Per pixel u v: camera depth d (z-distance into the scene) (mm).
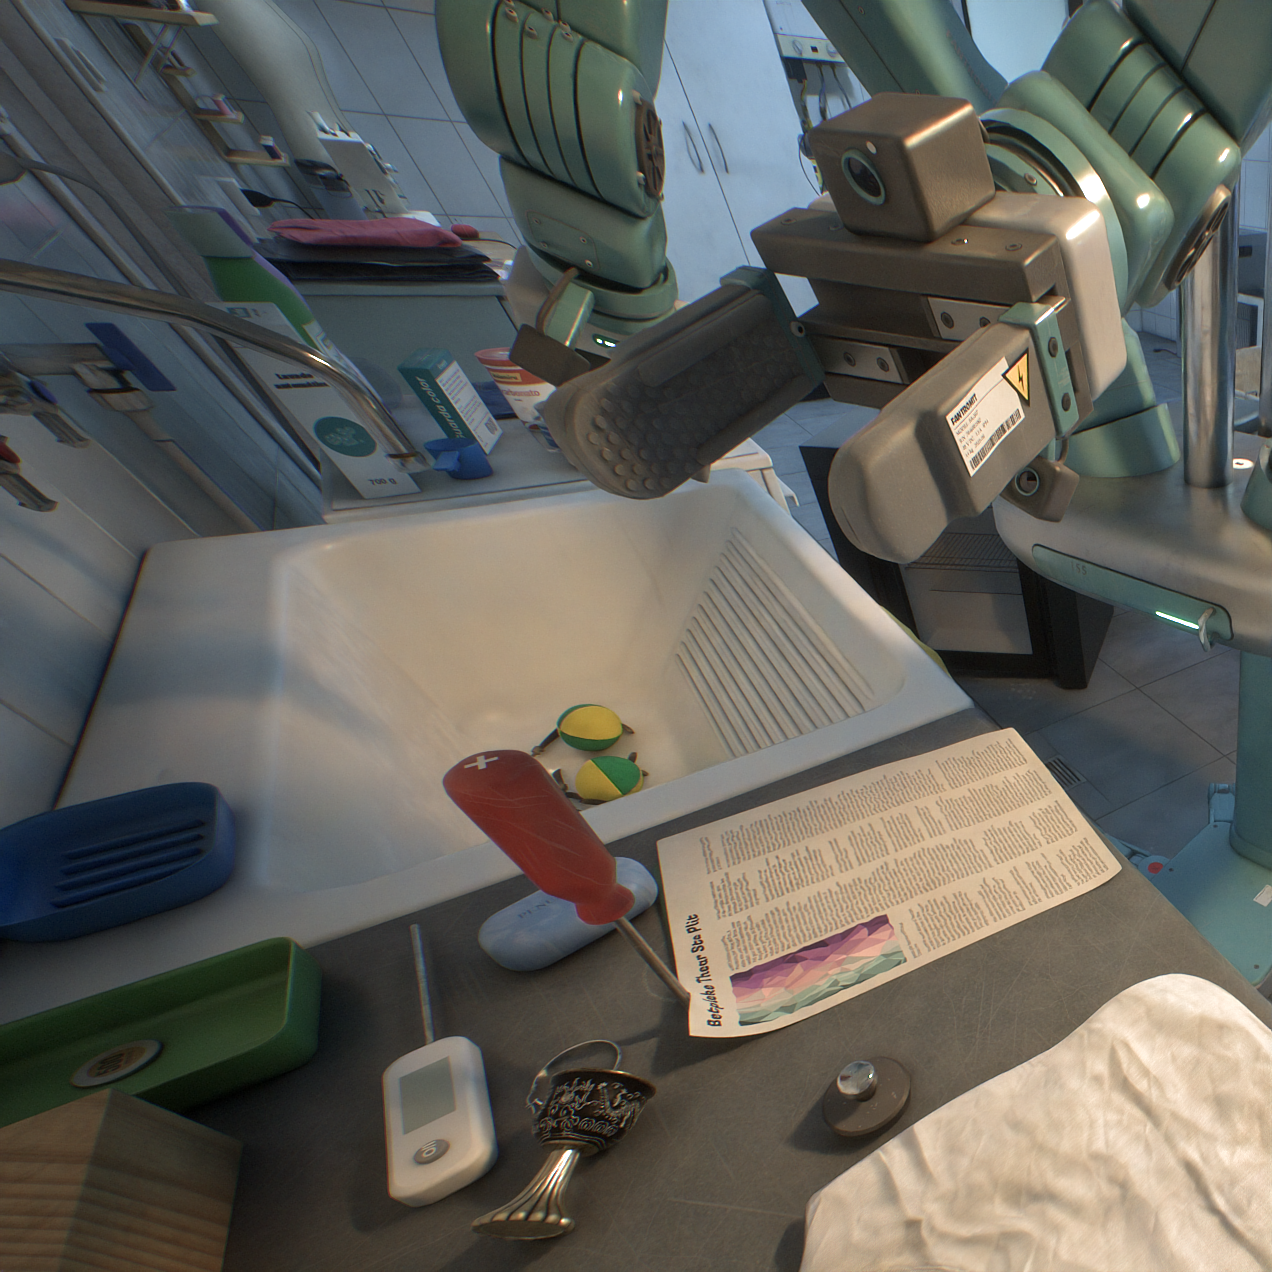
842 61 4073
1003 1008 469
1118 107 278
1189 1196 363
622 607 1116
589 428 200
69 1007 439
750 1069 437
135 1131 368
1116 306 246
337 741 737
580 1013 464
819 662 857
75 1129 357
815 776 629
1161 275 308
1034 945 505
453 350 2337
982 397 193
